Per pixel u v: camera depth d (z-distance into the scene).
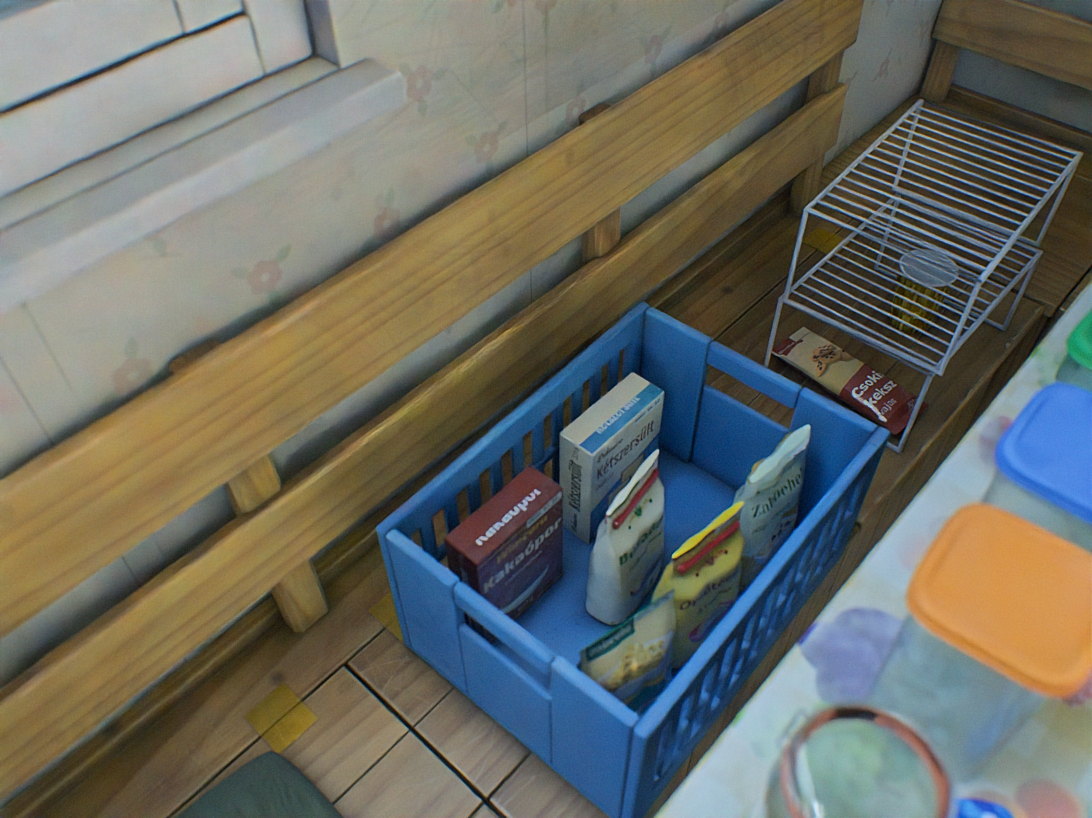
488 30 0.846
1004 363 1.497
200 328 0.771
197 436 0.761
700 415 1.080
